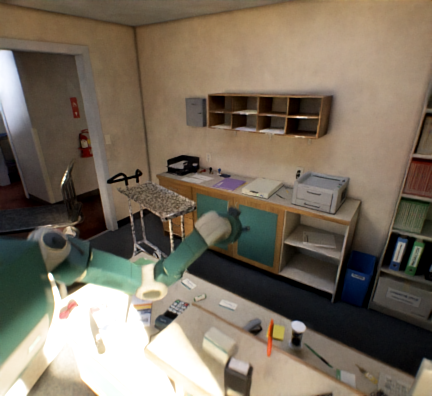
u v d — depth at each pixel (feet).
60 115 13.469
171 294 5.100
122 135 11.501
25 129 13.026
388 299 7.503
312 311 7.828
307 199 7.560
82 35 9.344
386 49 6.688
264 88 8.703
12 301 1.727
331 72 7.508
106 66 10.276
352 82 7.307
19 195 16.005
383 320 7.508
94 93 10.067
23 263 1.806
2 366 1.666
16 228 10.451
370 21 6.689
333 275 8.718
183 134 11.220
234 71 9.089
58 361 6.488
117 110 11.054
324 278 8.591
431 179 6.091
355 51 7.052
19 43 7.934
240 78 9.049
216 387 2.472
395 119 7.035
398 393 3.401
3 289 1.658
